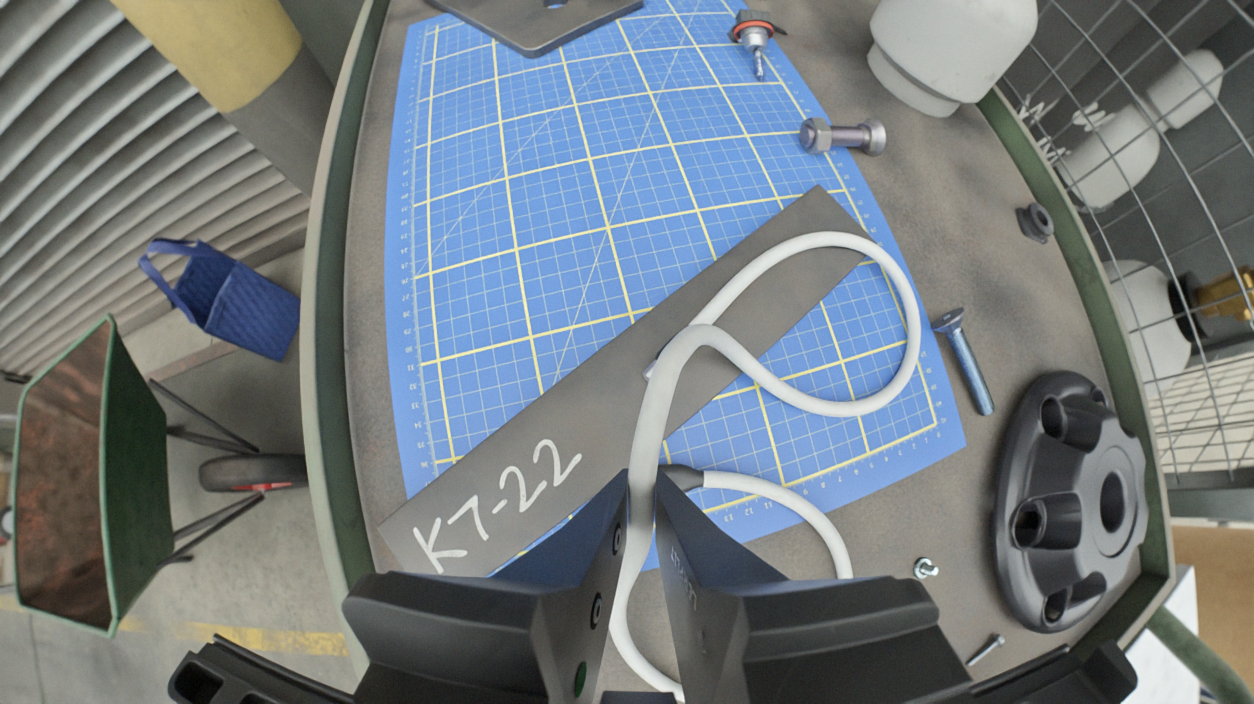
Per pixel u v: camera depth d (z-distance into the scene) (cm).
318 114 31.6
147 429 52.2
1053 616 16.0
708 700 5.6
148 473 49.8
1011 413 19.8
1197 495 14.6
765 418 19.4
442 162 23.1
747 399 19.7
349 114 23.0
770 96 25.1
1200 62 20.9
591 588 7.1
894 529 18.2
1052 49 25.3
